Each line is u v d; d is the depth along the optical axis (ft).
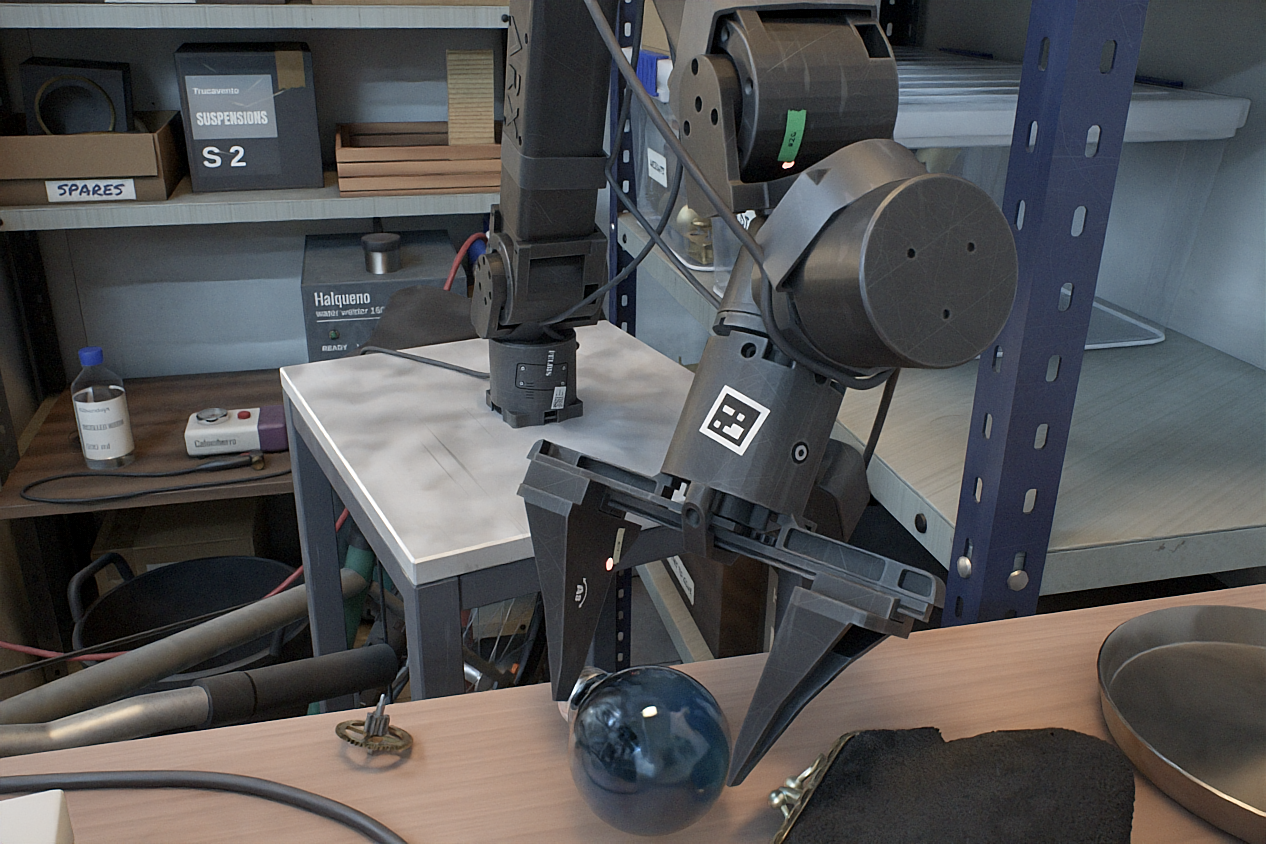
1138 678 1.621
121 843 1.307
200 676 5.048
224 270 6.662
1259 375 2.874
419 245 5.926
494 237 2.323
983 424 1.939
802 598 1.210
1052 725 1.533
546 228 2.219
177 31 6.109
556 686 1.407
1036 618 1.785
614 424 2.491
